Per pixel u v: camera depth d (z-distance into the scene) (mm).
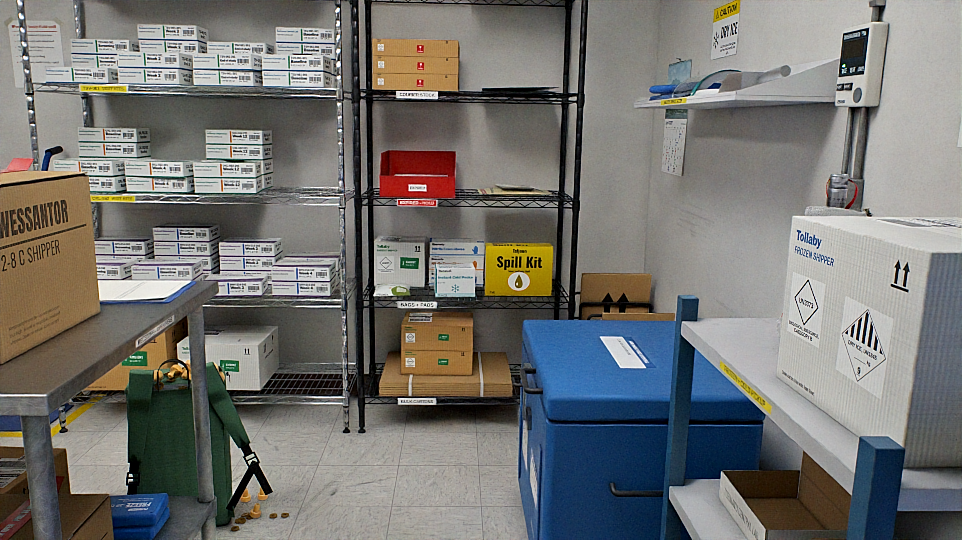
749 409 1806
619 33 3219
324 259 3166
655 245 3235
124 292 1771
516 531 2344
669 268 3020
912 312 871
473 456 2866
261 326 3317
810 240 1104
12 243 1288
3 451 1887
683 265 2836
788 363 1171
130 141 3041
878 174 1535
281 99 3222
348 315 3427
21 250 1314
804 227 1122
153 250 3221
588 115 3285
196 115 3223
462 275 3018
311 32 2980
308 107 3233
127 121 3217
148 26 2950
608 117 3290
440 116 3262
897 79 1472
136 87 2861
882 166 1521
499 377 3118
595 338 2268
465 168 3311
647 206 3376
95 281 1586
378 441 2984
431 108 3253
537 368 2020
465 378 3098
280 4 3144
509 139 3293
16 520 1491
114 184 2859
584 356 2090
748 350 1356
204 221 3316
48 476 1198
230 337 3142
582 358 2071
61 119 3205
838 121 1698
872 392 949
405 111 3252
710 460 1830
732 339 1424
